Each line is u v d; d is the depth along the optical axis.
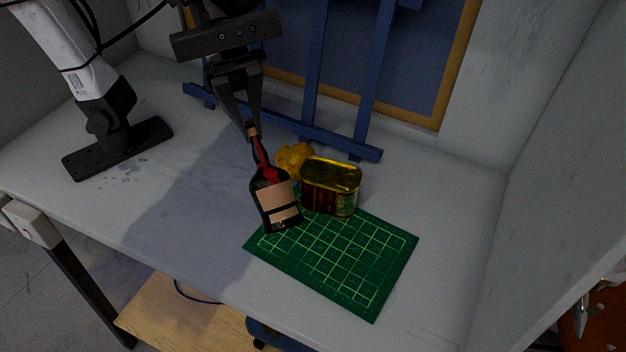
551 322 0.349
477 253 0.722
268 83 0.966
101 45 0.707
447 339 0.625
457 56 0.743
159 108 0.937
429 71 0.785
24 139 0.862
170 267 0.686
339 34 0.816
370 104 0.770
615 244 0.271
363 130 0.804
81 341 1.491
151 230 0.731
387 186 0.812
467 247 0.729
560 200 0.426
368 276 0.683
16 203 0.777
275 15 0.492
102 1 0.935
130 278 1.651
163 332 1.302
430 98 0.823
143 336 1.292
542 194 0.508
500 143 0.805
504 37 0.672
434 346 0.618
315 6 0.719
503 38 0.674
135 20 1.019
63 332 1.510
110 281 1.641
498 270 0.592
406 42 0.767
